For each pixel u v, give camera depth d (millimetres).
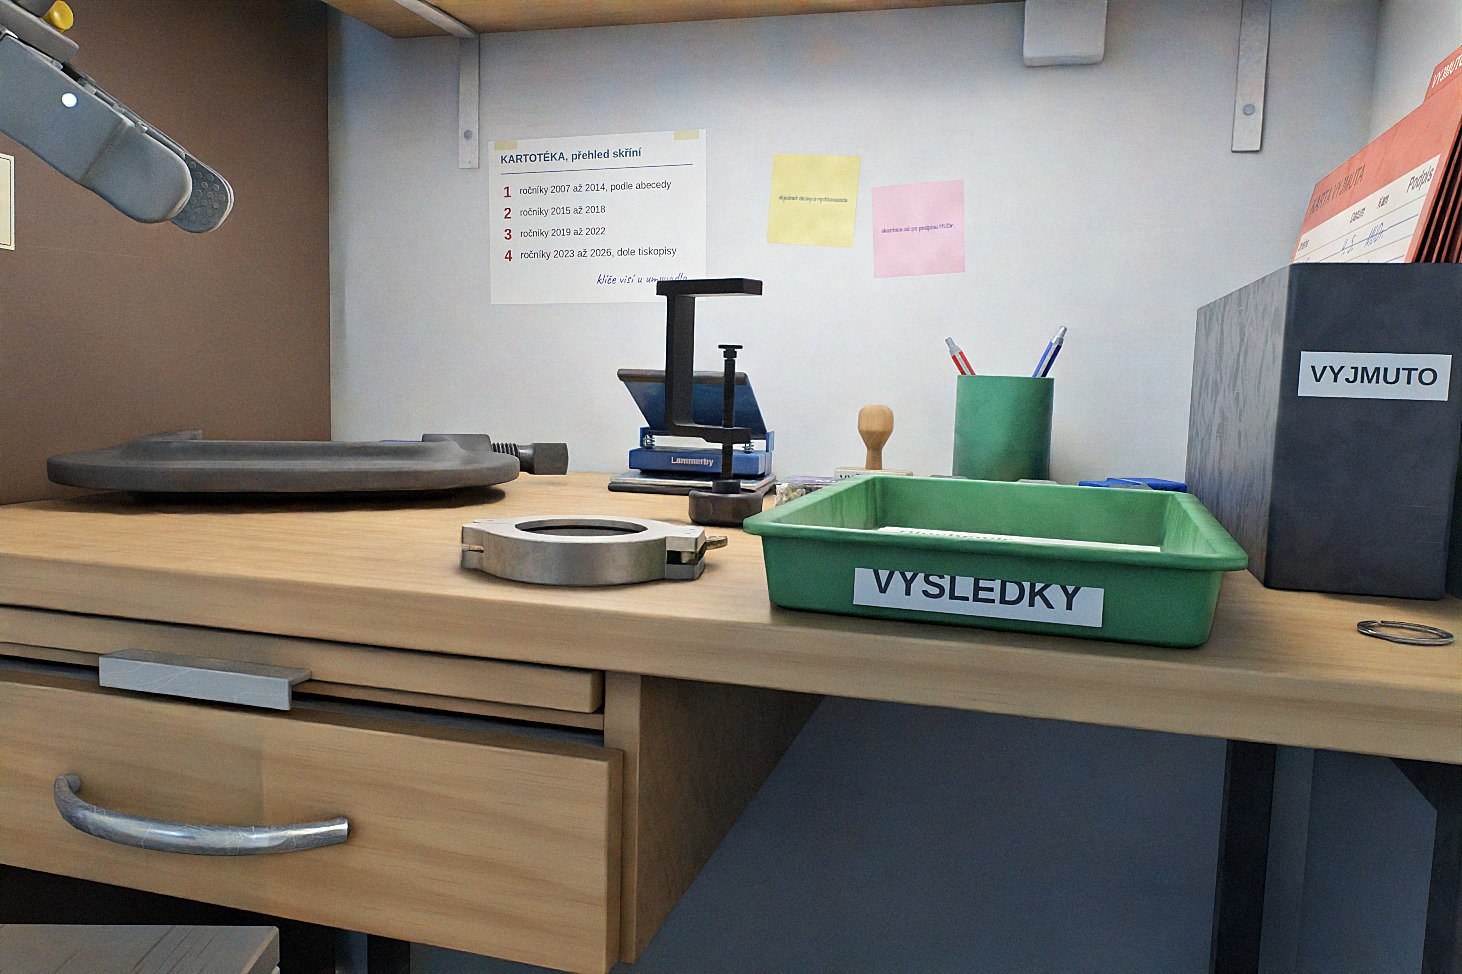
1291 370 501
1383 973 673
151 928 425
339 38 1044
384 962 1034
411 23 978
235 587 473
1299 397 501
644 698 453
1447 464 487
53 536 555
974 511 626
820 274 939
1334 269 492
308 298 1007
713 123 953
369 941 1036
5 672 531
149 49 817
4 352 718
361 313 1065
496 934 456
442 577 480
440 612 447
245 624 474
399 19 968
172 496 693
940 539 400
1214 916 846
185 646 499
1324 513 502
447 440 784
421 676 466
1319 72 823
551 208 1000
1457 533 596
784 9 910
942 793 952
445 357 1044
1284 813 878
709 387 816
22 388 732
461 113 1011
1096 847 920
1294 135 832
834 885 987
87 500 693
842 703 969
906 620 420
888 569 415
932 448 927
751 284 655
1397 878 658
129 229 809
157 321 839
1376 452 494
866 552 416
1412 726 353
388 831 466
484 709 468
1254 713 366
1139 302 872
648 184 973
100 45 776
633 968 1049
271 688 468
